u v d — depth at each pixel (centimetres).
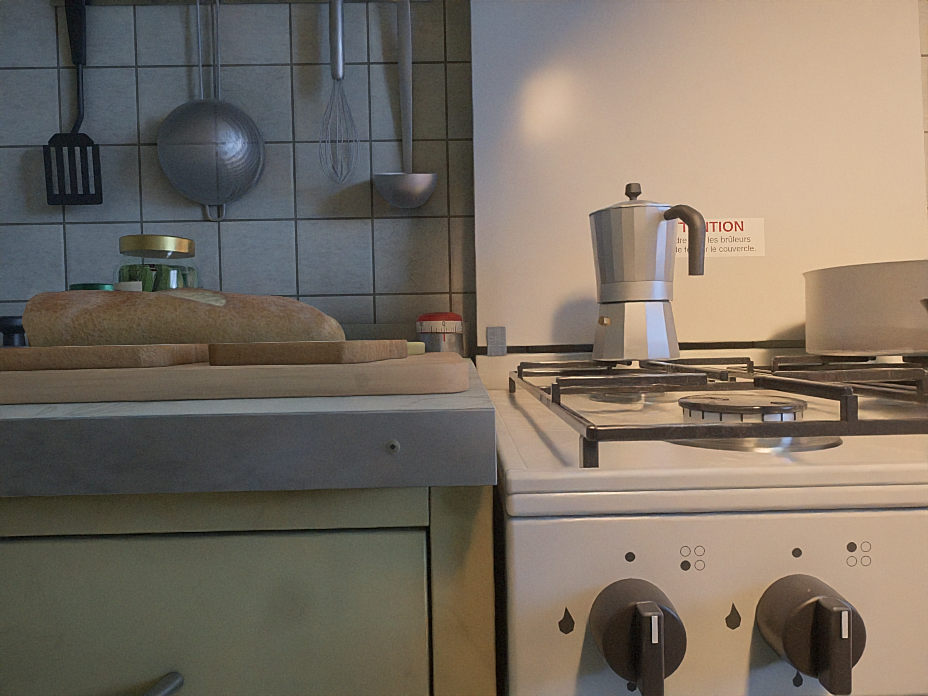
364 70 85.1
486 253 78.6
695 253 56.3
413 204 80.5
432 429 24.7
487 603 28.6
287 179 85.4
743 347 86.9
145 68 84.7
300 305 45.5
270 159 85.3
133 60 84.7
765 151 79.4
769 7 79.9
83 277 85.3
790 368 75.2
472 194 85.8
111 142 84.9
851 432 28.5
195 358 38.1
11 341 57.3
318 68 85.1
